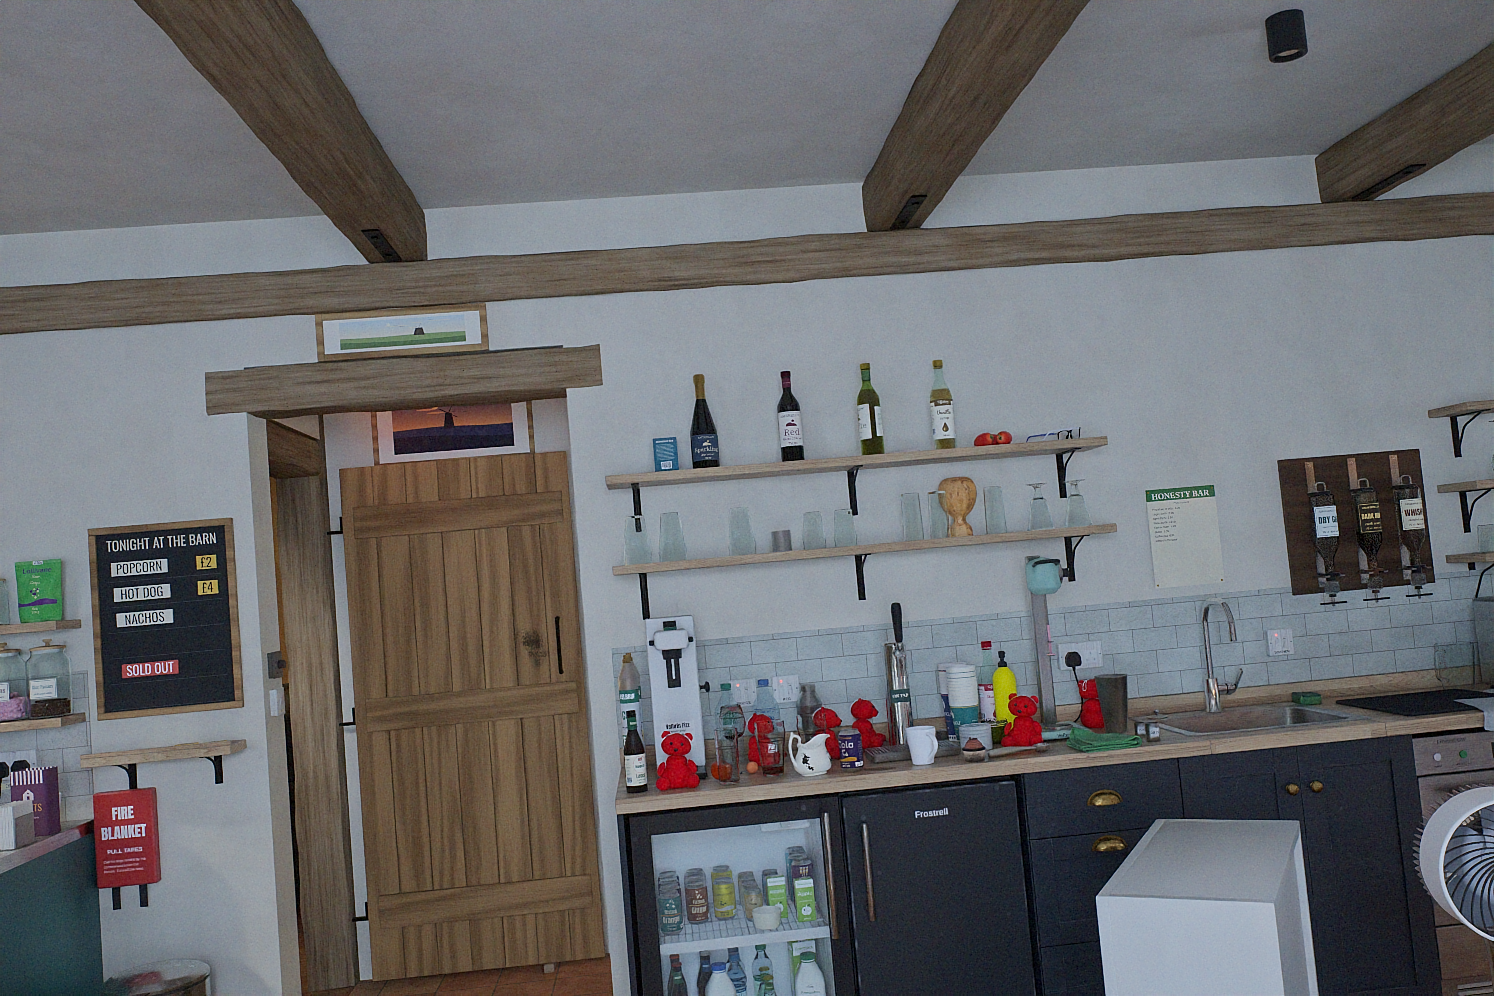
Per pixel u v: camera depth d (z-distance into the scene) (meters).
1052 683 3.908
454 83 3.104
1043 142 3.942
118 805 3.833
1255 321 4.262
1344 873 3.548
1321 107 3.839
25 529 3.908
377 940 4.972
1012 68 2.864
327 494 5.171
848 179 4.146
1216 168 4.290
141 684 3.890
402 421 5.196
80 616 3.902
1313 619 4.196
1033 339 4.198
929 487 4.136
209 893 3.874
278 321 4.012
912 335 4.168
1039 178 4.239
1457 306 4.322
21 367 3.941
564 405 5.262
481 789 5.036
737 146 3.736
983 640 4.106
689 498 4.073
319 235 4.041
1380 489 4.227
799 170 4.009
